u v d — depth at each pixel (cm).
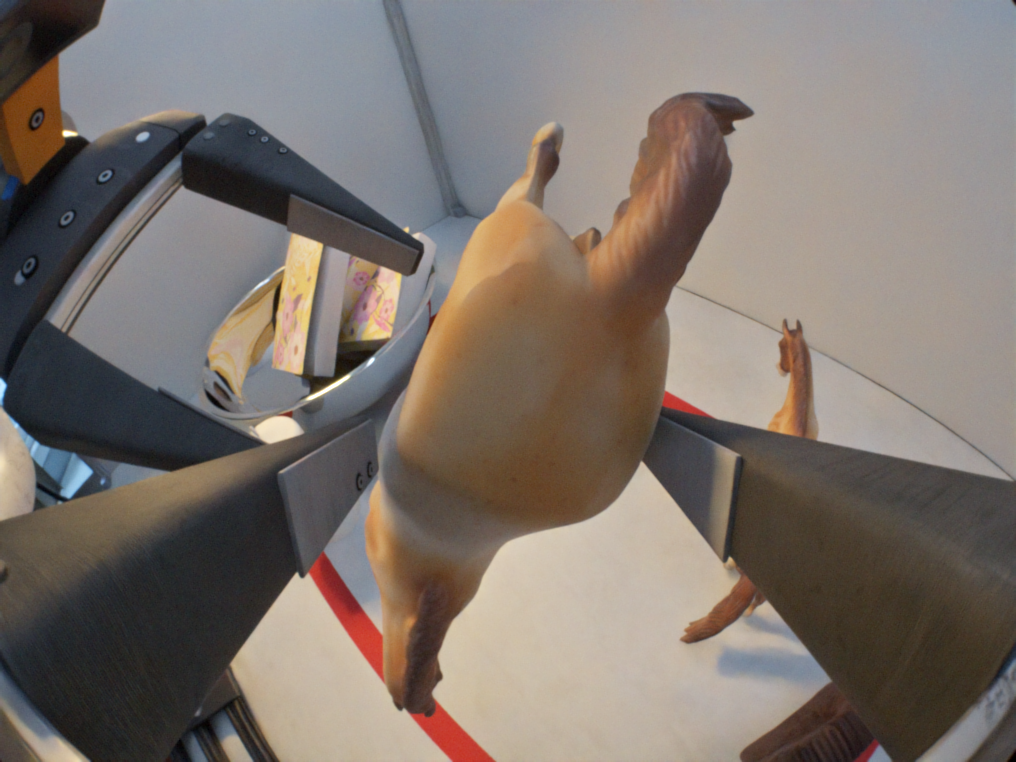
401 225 82.4
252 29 44.8
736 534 5.8
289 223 13.8
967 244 22.0
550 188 65.1
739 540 5.6
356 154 69.3
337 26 53.8
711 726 23.7
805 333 46.0
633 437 8.1
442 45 58.2
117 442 7.7
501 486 7.9
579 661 30.5
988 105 11.0
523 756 25.4
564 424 7.5
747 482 5.6
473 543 10.2
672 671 28.0
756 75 31.1
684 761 22.2
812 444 5.5
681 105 8.8
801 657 25.0
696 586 32.4
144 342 56.3
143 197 10.7
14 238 6.8
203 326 63.5
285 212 13.5
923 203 24.7
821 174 32.8
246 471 5.5
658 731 24.7
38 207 7.5
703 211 6.9
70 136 8.0
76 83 27.4
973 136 15.1
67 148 8.2
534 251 7.3
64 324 8.5
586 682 29.1
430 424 7.9
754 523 5.2
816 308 42.8
